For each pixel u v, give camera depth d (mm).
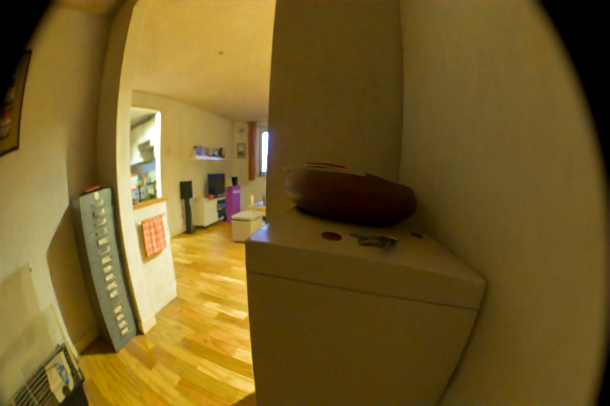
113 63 571
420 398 209
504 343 111
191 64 1717
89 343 890
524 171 83
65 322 662
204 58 1673
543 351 54
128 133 827
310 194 292
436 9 161
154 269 1383
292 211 359
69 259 711
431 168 319
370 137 526
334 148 565
